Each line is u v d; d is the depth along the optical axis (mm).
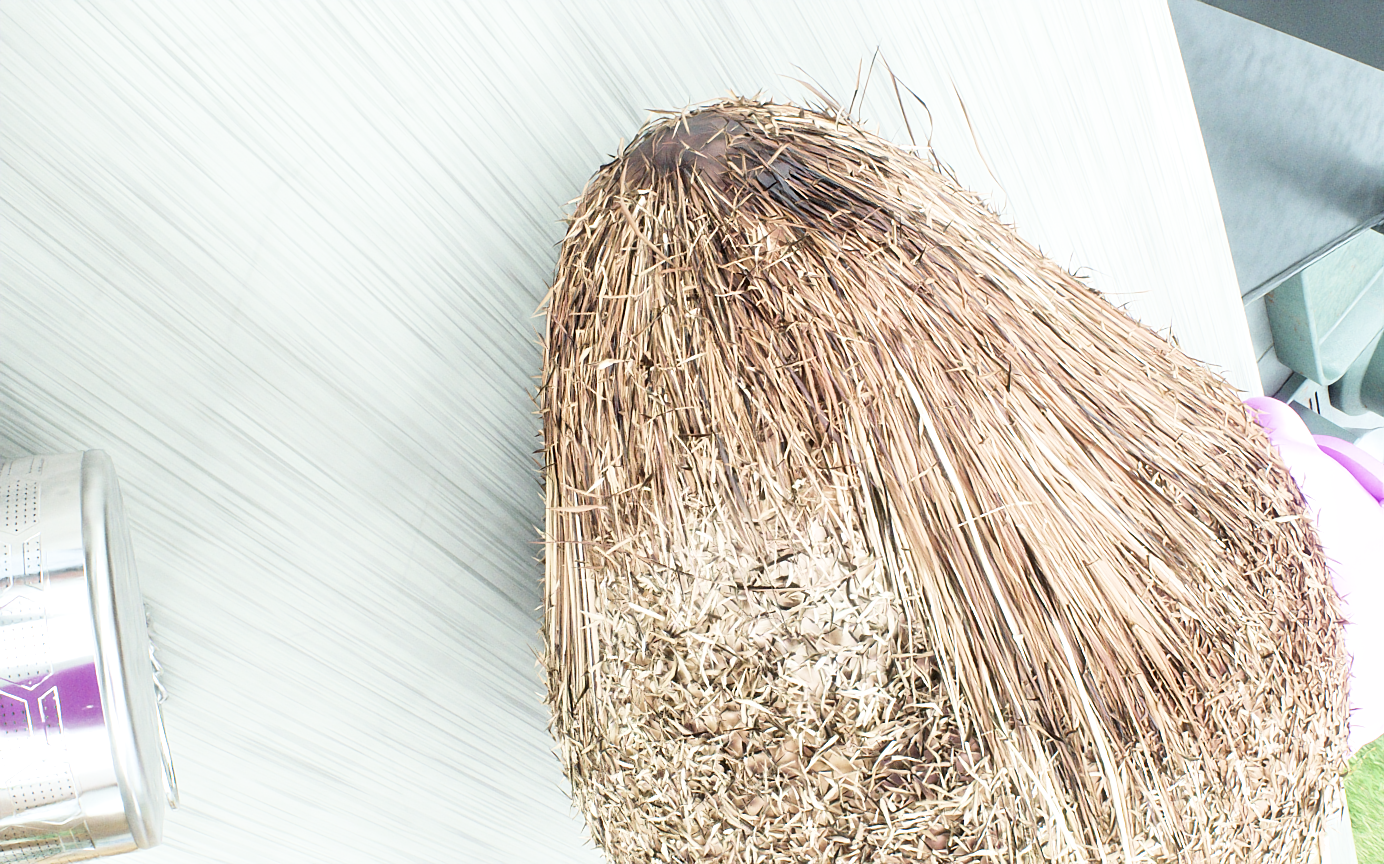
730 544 140
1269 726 142
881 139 152
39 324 145
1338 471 282
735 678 145
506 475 199
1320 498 274
